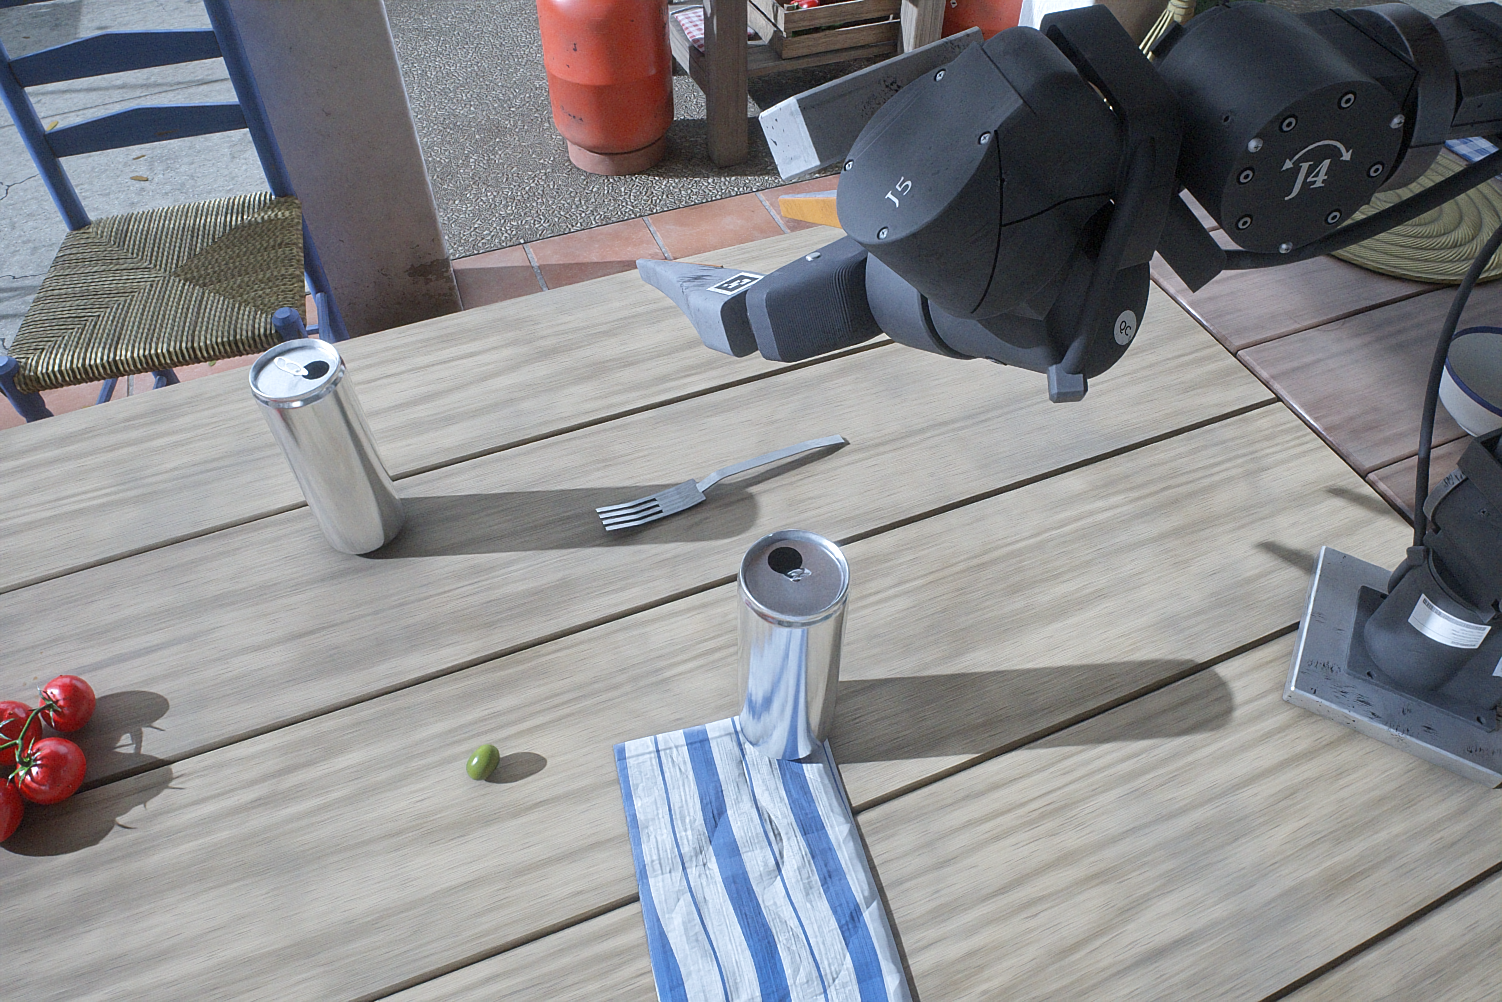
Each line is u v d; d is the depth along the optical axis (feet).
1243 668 2.096
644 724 2.007
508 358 2.736
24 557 2.272
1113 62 0.882
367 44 5.054
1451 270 3.025
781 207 1.696
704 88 7.950
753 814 1.874
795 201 1.653
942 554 2.296
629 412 2.605
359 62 5.104
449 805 1.889
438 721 2.007
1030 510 2.384
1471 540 1.748
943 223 0.857
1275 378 2.705
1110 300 1.037
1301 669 2.033
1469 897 1.766
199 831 1.845
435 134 8.349
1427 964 1.689
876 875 1.807
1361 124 0.854
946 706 2.037
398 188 5.697
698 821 1.864
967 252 0.887
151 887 1.772
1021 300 0.945
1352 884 1.787
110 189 7.843
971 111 0.863
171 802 1.882
